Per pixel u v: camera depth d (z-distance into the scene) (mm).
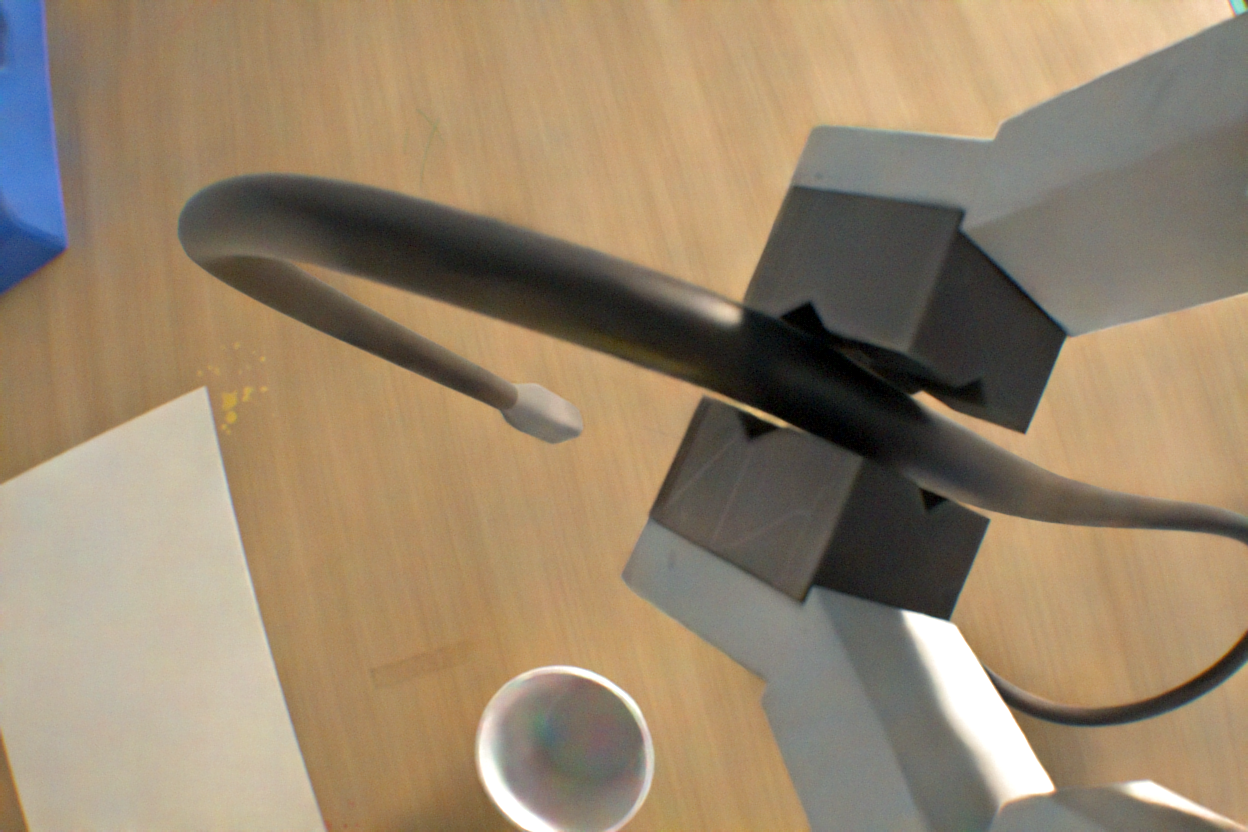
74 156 356
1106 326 64
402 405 314
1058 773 264
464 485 307
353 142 330
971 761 53
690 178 306
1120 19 288
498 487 305
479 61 325
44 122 352
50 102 362
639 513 296
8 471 343
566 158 315
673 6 315
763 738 281
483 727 255
